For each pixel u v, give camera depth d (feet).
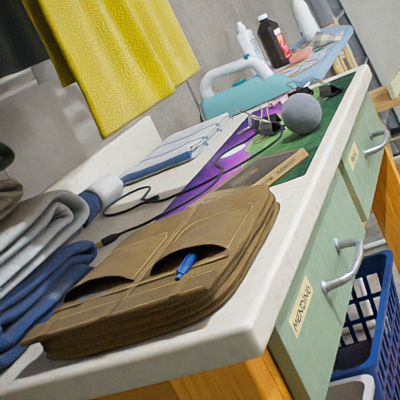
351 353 5.906
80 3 3.099
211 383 2.369
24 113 4.858
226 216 2.872
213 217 2.952
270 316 2.344
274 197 3.083
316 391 2.596
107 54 3.169
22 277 2.949
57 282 3.271
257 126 4.900
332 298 3.103
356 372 4.475
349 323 6.199
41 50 3.576
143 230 3.363
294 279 2.765
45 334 2.518
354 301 6.136
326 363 2.781
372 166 4.745
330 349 2.873
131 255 2.918
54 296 3.133
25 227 3.087
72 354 2.517
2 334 2.812
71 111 5.387
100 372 2.391
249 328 2.190
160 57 3.656
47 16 2.822
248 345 2.198
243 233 2.678
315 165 3.522
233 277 2.457
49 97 5.186
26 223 3.092
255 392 2.337
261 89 6.365
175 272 2.572
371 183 4.547
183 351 2.270
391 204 5.874
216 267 2.455
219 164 4.531
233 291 2.441
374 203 5.909
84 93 2.901
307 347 2.657
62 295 3.225
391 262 5.717
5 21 3.396
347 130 4.241
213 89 8.103
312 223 3.058
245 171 3.794
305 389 2.518
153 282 2.598
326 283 3.028
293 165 3.641
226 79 8.581
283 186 3.428
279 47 7.724
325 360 2.782
